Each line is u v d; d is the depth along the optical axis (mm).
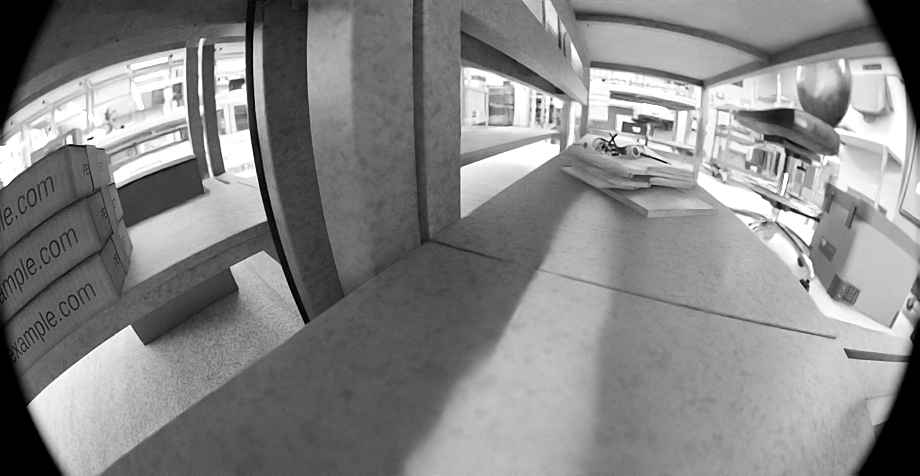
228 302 501
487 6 230
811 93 310
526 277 162
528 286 153
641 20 588
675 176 345
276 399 77
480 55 471
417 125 182
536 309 134
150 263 150
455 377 97
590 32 862
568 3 574
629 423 69
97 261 72
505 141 867
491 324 126
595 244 199
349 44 109
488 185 1406
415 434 74
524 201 293
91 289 64
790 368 54
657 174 350
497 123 7264
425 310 135
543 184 362
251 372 86
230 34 137
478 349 111
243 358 366
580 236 213
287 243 238
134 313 135
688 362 87
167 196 349
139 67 1055
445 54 175
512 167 1853
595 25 768
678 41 652
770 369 62
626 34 775
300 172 228
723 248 183
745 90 3312
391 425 76
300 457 58
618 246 195
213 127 611
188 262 171
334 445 66
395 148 158
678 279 148
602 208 277
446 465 63
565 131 1667
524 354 107
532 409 82
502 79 6658
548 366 100
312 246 259
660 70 1166
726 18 329
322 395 84
